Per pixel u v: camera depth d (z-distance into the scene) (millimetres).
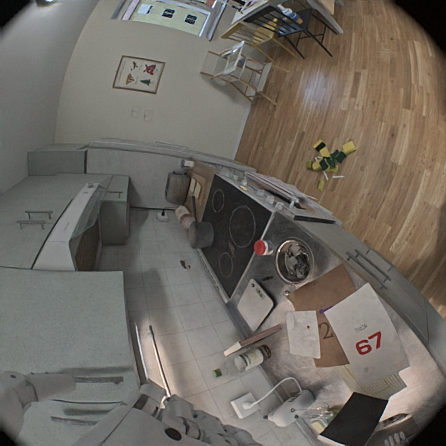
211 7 1022
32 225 507
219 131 2131
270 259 674
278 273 579
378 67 511
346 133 996
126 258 1021
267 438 301
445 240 369
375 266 453
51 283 359
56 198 755
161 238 1327
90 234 717
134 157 1356
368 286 325
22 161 794
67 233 424
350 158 1006
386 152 730
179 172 1611
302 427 322
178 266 1106
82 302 362
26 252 390
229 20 1152
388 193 765
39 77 547
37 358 175
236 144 2322
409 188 613
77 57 864
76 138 1440
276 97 1619
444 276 347
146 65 1297
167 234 1401
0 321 168
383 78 527
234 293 893
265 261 699
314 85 1146
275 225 656
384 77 514
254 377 568
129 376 254
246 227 812
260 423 369
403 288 442
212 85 1724
